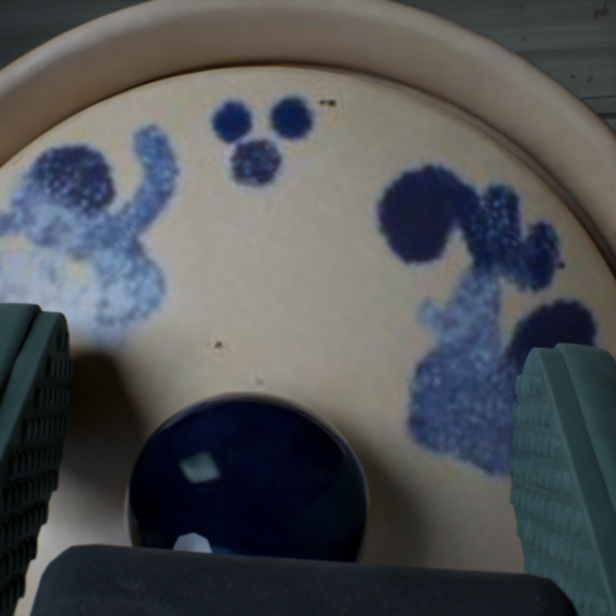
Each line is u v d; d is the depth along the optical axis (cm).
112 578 8.4
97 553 8.6
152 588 8.3
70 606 8.1
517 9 30.6
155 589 8.3
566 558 16.4
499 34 30.7
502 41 30.7
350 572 8.7
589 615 15.0
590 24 30.6
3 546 16.3
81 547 8.7
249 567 8.6
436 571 8.8
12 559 16.6
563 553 16.7
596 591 15.1
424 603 8.4
